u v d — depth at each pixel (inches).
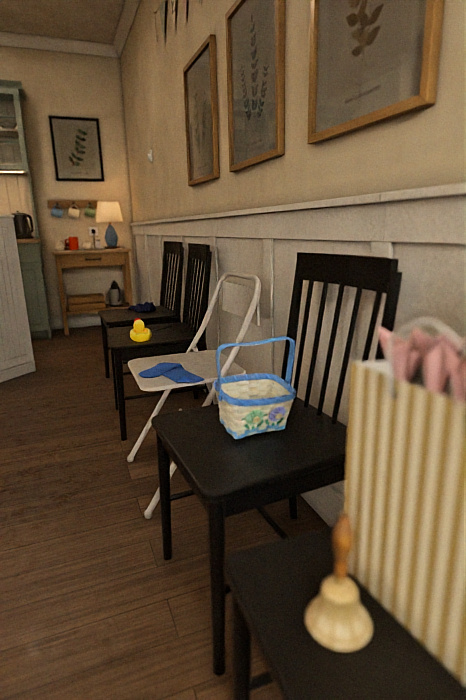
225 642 41.20
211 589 36.25
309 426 44.38
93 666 39.24
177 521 58.43
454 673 19.66
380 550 22.93
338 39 44.28
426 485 19.61
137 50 133.73
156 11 108.52
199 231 94.19
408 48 36.11
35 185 162.51
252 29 61.34
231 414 40.55
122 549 53.55
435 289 36.69
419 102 34.97
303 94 52.05
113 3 130.36
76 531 56.98
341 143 46.41
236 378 45.07
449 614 19.46
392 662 20.29
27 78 154.08
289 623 22.42
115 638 41.88
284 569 25.96
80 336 162.93
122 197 174.21
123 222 176.51
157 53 112.21
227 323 85.68
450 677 19.56
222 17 71.51
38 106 157.15
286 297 61.58
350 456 24.05
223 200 80.53
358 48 41.69
